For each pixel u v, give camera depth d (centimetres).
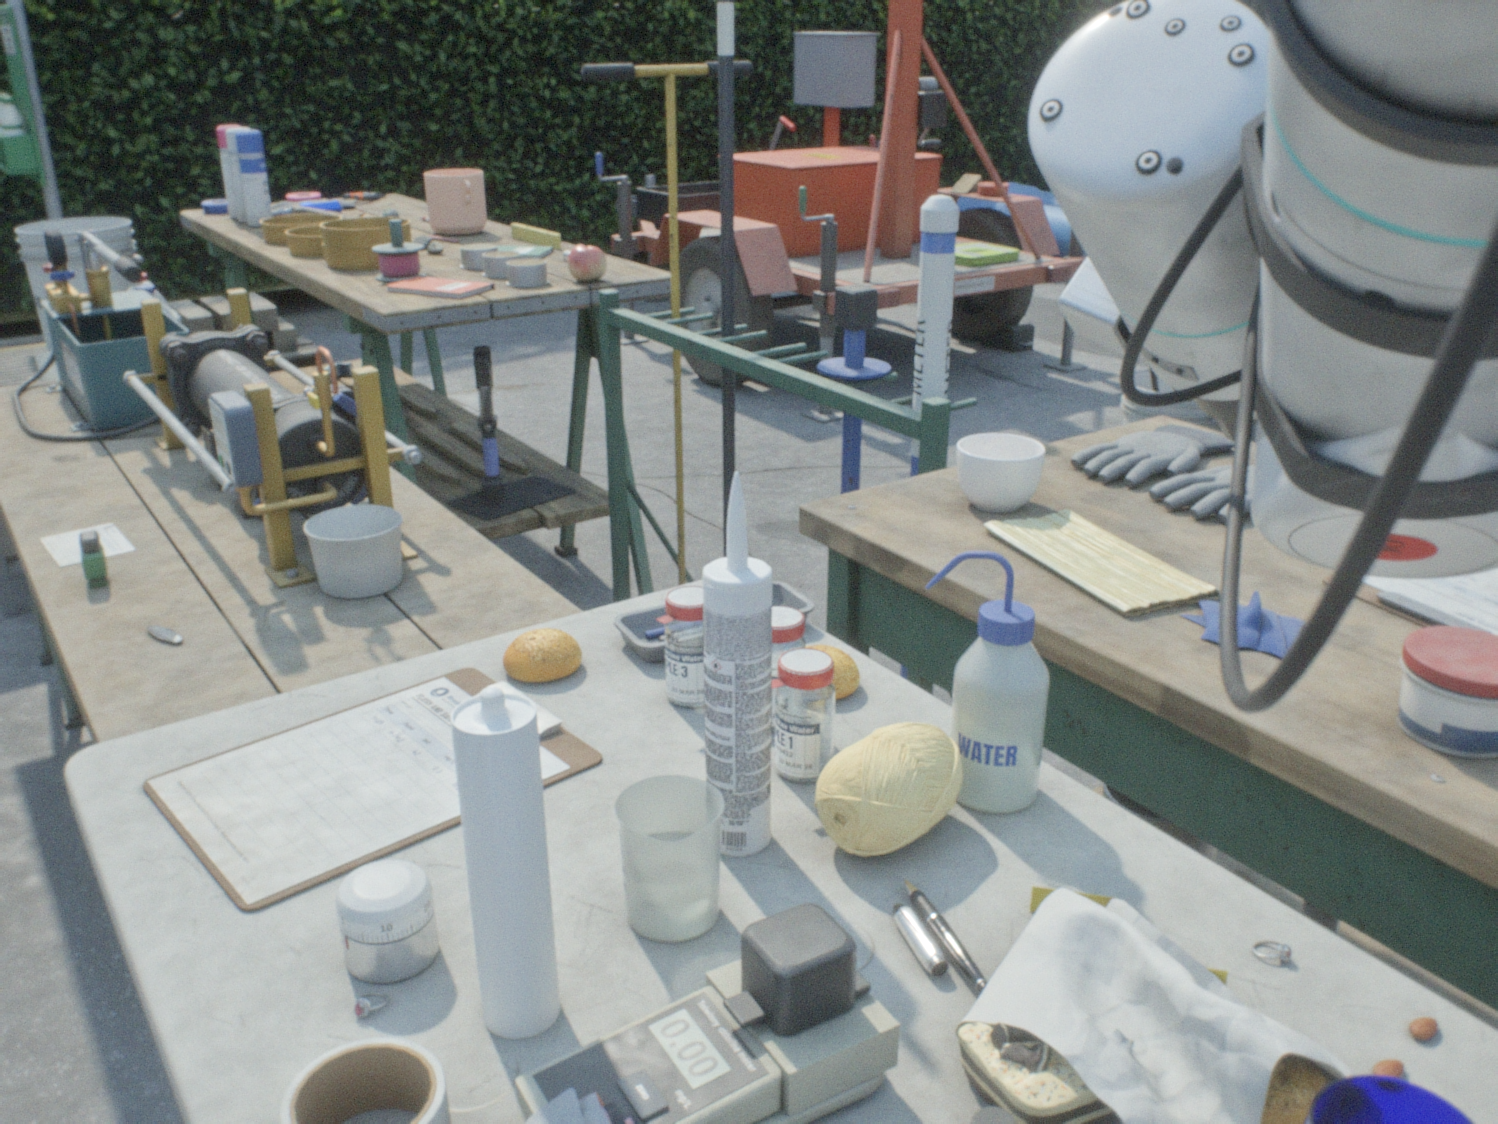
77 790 105.6
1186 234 50.8
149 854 97.4
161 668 155.4
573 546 348.9
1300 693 108.2
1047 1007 74.7
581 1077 72.0
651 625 132.2
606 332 248.4
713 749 94.5
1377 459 40.7
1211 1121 71.6
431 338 399.0
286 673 154.3
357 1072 73.0
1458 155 26.0
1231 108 47.6
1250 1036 69.6
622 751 111.3
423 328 253.9
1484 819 91.0
